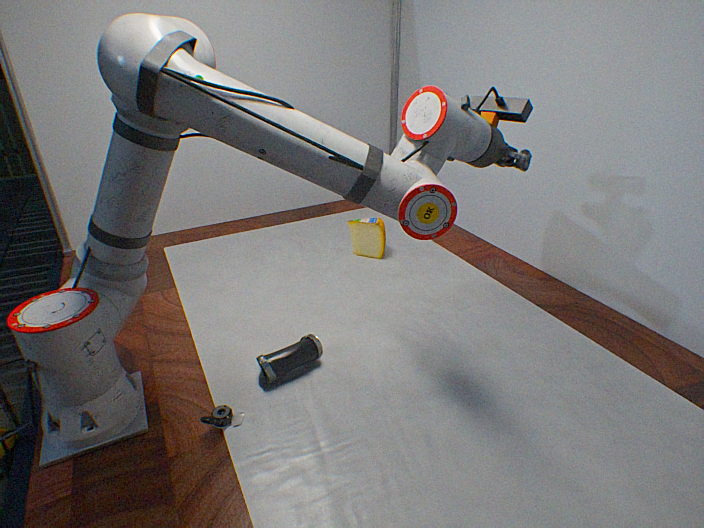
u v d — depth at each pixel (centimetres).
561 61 98.9
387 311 101.3
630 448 67.2
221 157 141.2
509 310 100.9
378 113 160.5
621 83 88.2
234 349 89.8
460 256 125.4
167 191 137.8
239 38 129.6
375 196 57.3
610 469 64.1
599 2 88.4
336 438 69.9
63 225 126.5
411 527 57.1
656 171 85.9
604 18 88.3
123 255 72.3
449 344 90.4
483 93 122.1
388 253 127.5
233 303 105.1
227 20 126.3
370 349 89.3
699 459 65.2
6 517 59.1
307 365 85.3
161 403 77.0
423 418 73.2
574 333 93.0
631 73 86.0
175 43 50.1
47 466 65.6
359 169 55.0
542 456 66.3
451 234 138.9
